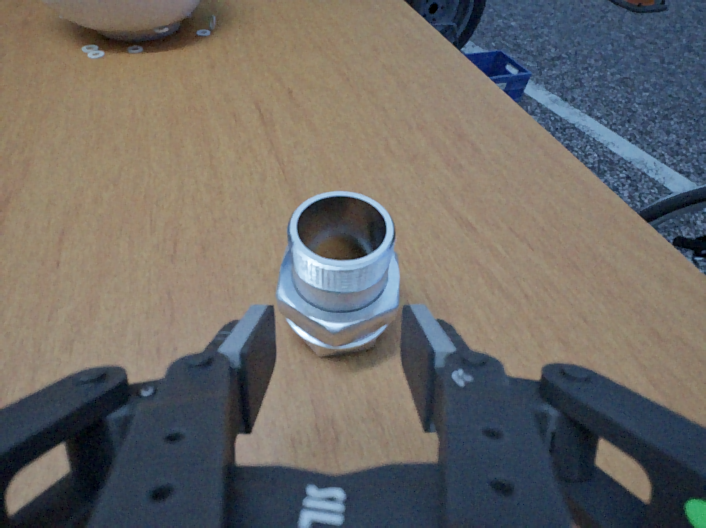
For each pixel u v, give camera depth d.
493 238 0.260
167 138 0.313
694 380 0.202
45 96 0.343
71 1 0.353
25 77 0.363
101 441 0.067
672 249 0.262
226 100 0.355
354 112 0.353
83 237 0.242
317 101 0.362
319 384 0.190
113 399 0.067
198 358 0.075
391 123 0.345
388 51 0.441
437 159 0.314
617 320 0.223
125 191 0.271
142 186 0.275
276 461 0.168
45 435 0.056
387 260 0.157
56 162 0.287
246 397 0.086
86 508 0.064
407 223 0.265
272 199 0.273
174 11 0.393
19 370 0.187
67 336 0.199
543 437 0.070
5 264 0.226
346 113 0.351
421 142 0.328
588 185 0.302
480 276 0.239
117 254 0.235
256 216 0.262
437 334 0.094
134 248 0.239
